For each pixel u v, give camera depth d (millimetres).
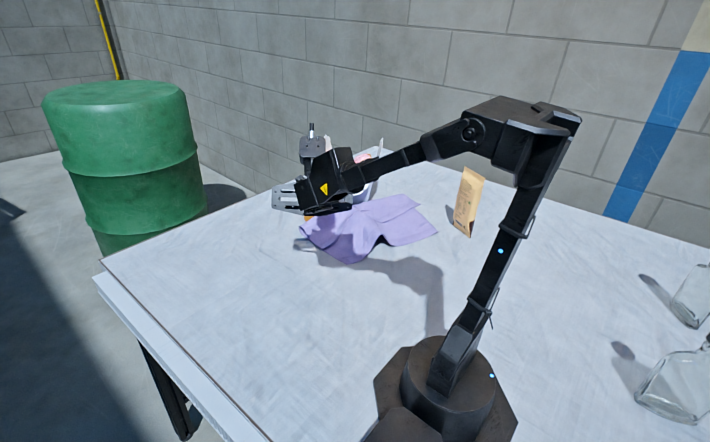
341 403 548
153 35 2844
